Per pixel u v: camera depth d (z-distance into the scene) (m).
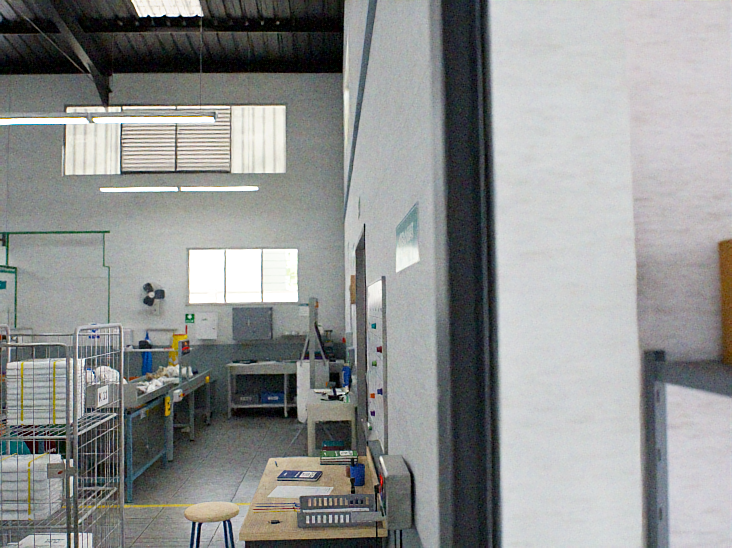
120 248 11.527
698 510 1.120
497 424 0.930
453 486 0.961
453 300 0.976
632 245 0.934
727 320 1.039
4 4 9.706
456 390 0.969
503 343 0.916
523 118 0.935
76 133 11.780
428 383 1.603
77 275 11.461
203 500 6.228
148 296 11.260
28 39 10.672
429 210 1.557
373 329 3.539
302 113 11.834
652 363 1.088
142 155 11.718
